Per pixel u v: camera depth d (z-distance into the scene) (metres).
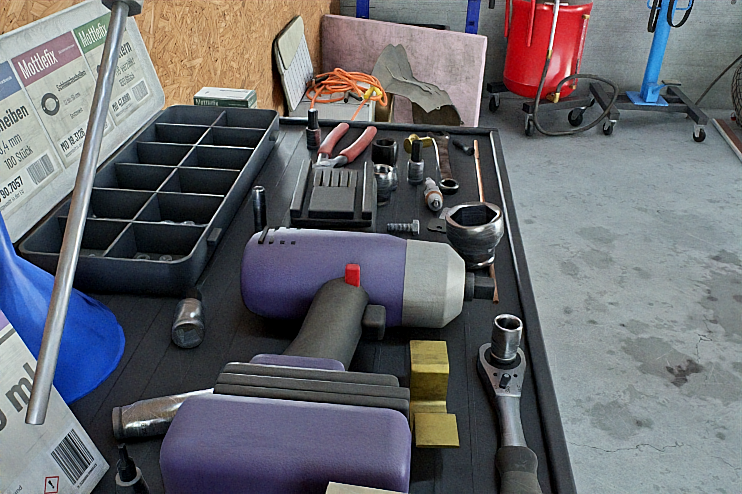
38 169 0.579
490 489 0.377
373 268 0.461
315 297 0.454
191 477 0.305
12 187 0.544
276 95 2.329
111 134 0.703
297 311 0.473
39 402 0.207
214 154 0.718
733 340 2.040
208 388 0.442
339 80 2.638
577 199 2.860
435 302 0.462
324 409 0.326
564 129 3.596
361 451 0.303
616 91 3.371
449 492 0.375
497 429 0.417
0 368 0.325
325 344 0.399
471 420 0.422
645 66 3.870
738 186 3.014
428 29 2.950
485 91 4.032
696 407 1.785
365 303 0.453
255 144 0.770
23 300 0.419
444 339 0.493
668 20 3.372
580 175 3.078
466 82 2.955
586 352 1.974
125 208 0.627
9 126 0.552
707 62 3.827
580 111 3.563
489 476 0.385
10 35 0.561
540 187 2.956
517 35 3.393
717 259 2.454
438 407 0.428
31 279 0.426
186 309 0.480
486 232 0.546
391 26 3.007
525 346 0.488
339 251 0.467
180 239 0.570
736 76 3.430
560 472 0.379
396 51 2.804
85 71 0.673
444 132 0.847
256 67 2.024
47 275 0.443
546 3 3.175
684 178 3.076
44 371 0.210
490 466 0.391
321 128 0.864
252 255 0.472
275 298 0.468
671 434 1.699
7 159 0.544
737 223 2.704
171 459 0.303
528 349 0.485
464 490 0.376
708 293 2.259
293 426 0.315
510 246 0.604
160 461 0.308
